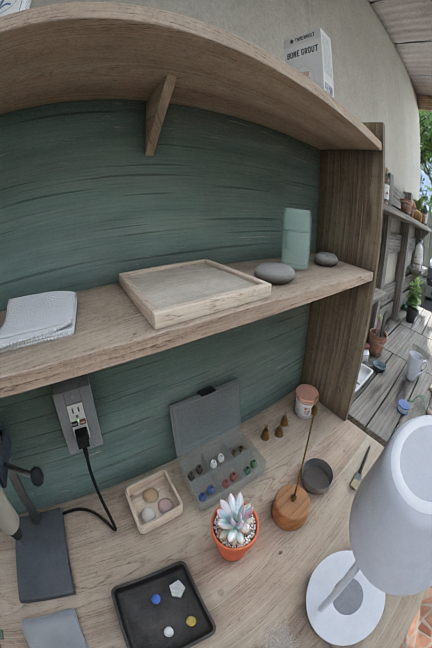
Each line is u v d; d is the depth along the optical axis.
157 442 0.595
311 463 0.610
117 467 0.542
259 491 0.562
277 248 0.667
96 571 0.353
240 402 0.739
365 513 0.221
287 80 0.295
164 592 0.345
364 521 0.218
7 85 0.173
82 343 0.248
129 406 0.525
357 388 0.886
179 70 0.283
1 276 0.310
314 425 0.749
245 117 0.488
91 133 0.345
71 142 0.330
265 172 0.580
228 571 0.394
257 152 0.551
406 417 0.740
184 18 0.188
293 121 0.474
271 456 0.656
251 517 0.431
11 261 0.317
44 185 0.323
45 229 0.344
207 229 0.530
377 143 0.481
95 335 0.265
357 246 0.636
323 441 0.687
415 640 0.403
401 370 1.011
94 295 0.383
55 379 0.217
